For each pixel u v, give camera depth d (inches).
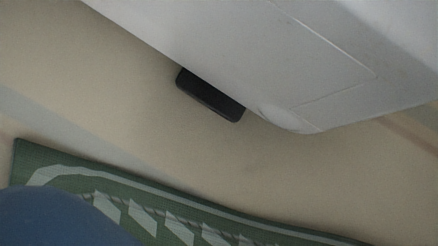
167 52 11.61
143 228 11.37
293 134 12.46
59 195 3.72
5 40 11.38
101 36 11.82
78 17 11.77
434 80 8.94
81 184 11.21
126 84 11.80
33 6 11.60
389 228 12.66
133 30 11.52
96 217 3.71
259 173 12.17
